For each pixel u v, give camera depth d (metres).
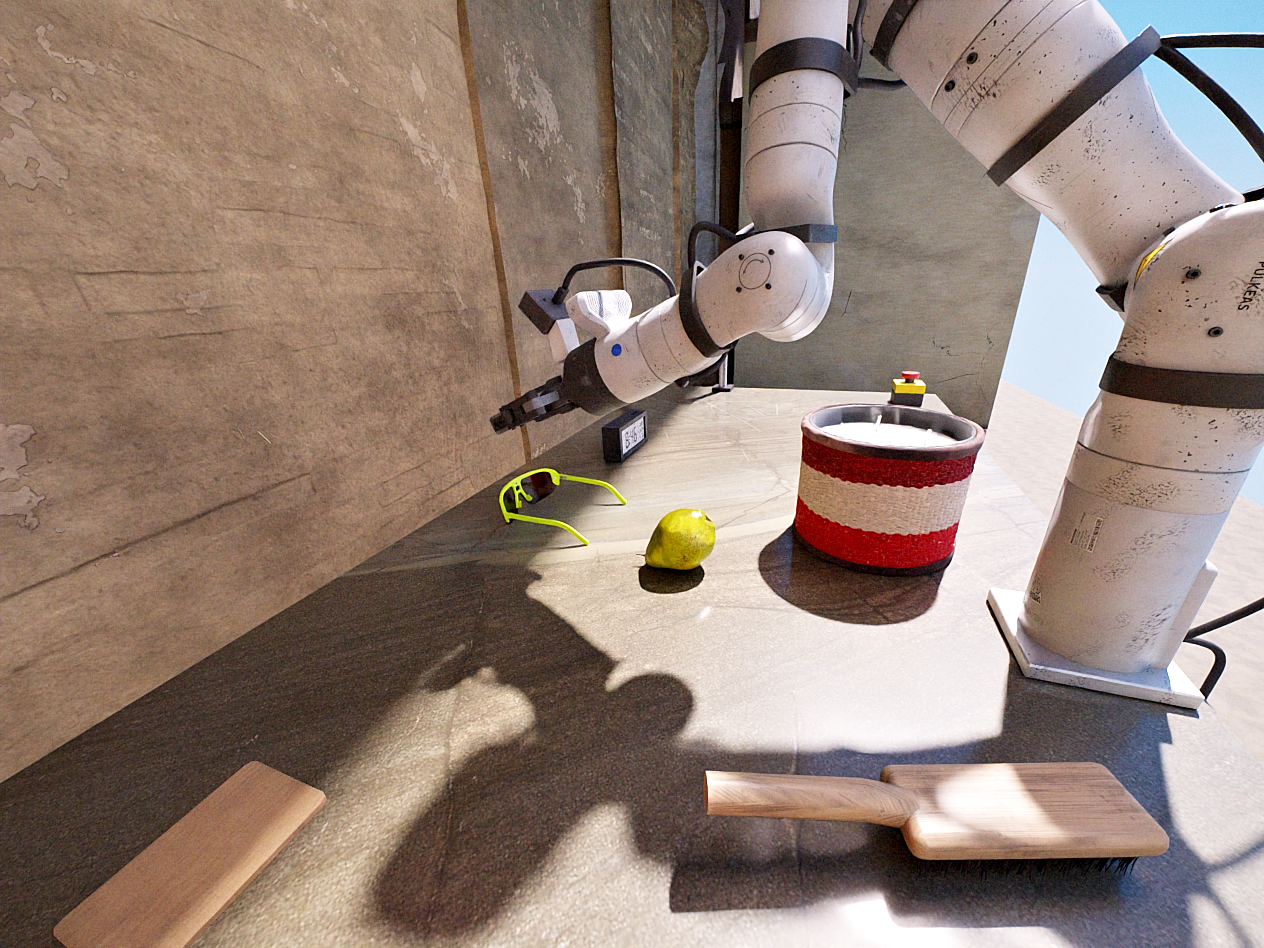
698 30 2.999
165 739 0.358
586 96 1.673
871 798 0.250
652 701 0.375
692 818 0.290
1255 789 0.286
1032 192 0.339
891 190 3.009
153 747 0.351
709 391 1.457
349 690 0.398
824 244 0.372
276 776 0.322
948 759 0.318
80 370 0.473
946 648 0.413
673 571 0.546
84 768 0.336
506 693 0.389
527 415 0.463
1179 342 0.282
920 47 0.323
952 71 0.314
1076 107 0.286
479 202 1.052
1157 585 0.328
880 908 0.243
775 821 0.286
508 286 1.311
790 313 0.341
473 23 1.101
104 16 0.460
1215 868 0.249
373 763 0.334
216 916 0.249
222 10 0.555
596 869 0.266
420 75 0.860
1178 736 0.323
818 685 0.382
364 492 0.825
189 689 0.405
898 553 0.506
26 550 0.446
